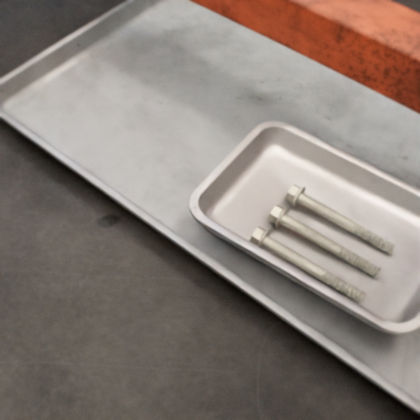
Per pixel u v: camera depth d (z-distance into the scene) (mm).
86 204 540
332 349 427
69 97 622
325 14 475
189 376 441
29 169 565
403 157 578
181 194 544
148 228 524
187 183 552
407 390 432
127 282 490
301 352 455
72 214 532
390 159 576
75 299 479
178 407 426
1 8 732
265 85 639
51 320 467
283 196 524
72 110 610
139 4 703
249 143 530
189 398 431
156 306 477
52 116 604
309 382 440
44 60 630
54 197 544
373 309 456
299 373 444
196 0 560
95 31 668
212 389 435
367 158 576
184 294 484
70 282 489
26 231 520
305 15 487
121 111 610
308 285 443
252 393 434
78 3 739
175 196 542
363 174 519
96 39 674
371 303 460
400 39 456
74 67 653
